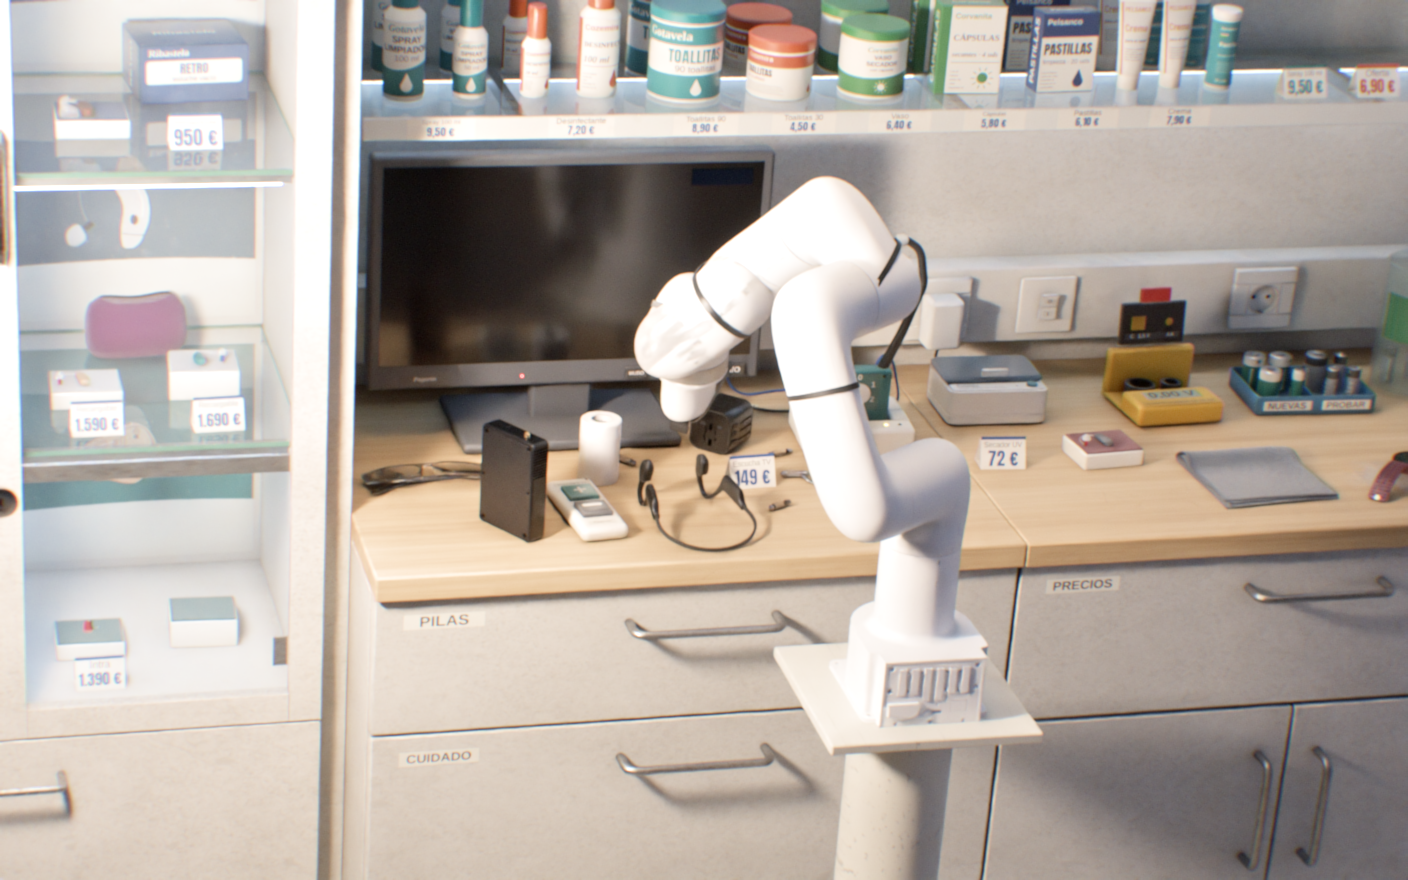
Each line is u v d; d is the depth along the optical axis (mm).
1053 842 3622
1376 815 3724
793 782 3497
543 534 3354
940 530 3119
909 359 3888
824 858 3551
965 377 3719
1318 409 3821
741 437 3612
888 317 3073
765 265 3138
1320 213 3948
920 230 3817
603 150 3503
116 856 3453
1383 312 3982
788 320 3011
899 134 3756
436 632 3304
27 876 3436
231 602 3599
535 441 3306
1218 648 3566
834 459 3020
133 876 3469
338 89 3178
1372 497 3597
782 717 3457
